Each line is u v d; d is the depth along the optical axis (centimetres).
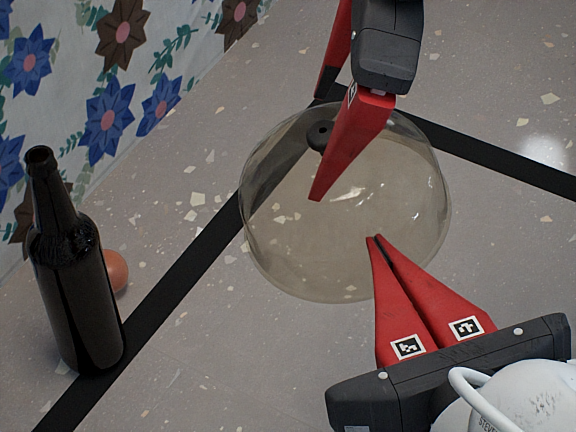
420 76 160.3
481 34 164.9
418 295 88.4
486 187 147.2
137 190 150.4
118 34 143.6
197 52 159.4
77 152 145.2
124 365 133.8
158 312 138.2
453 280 138.6
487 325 84.7
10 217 138.7
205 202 148.4
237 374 132.3
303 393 130.2
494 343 82.0
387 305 88.0
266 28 168.2
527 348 81.3
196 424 128.5
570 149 150.4
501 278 138.3
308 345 134.1
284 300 138.3
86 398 131.3
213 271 141.6
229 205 147.9
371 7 84.9
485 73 159.9
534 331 82.4
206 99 159.9
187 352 134.5
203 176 151.2
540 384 62.6
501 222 143.6
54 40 134.0
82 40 138.3
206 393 130.9
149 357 134.3
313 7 170.5
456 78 159.6
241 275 140.9
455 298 87.4
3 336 137.3
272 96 159.5
